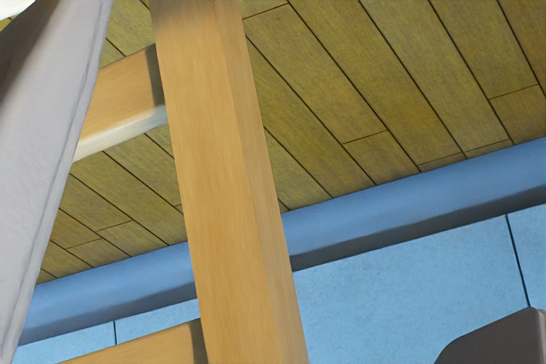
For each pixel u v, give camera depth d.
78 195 2.026
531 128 1.955
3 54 0.100
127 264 2.257
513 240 1.935
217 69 0.563
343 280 2.020
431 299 1.938
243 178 0.540
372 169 2.033
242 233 0.532
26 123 0.086
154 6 0.590
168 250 2.228
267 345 0.512
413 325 1.935
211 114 0.557
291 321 0.531
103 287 2.262
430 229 2.012
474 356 0.130
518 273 1.890
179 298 2.179
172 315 2.143
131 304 2.220
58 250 2.208
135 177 1.988
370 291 1.991
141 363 0.553
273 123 1.872
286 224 2.138
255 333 0.516
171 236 2.196
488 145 1.994
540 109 1.904
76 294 2.283
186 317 2.129
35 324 2.299
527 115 1.917
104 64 1.690
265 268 0.524
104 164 1.940
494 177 1.996
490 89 1.837
